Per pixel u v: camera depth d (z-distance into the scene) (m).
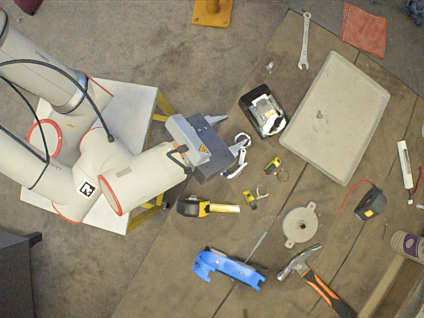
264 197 0.692
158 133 1.602
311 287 0.682
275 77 0.704
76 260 1.569
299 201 0.691
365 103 0.698
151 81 1.614
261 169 0.695
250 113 0.655
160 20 1.632
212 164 0.535
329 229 0.688
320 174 0.694
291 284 0.682
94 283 1.563
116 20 1.633
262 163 0.695
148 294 0.681
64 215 0.495
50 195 0.468
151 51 1.623
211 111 1.607
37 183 0.444
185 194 0.692
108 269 1.568
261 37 1.627
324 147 0.693
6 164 0.399
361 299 0.679
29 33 1.633
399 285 0.652
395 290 0.655
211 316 0.679
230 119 0.700
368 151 0.697
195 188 0.693
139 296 0.680
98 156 0.485
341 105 0.697
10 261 1.216
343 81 0.700
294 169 0.695
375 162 0.695
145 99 0.848
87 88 0.616
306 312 0.678
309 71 0.705
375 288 0.680
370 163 0.695
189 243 0.687
